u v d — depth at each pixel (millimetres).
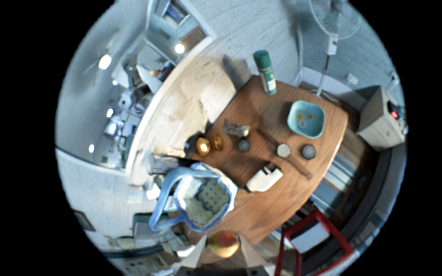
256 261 56
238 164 324
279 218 210
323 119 217
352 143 594
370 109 332
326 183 652
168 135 317
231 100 445
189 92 293
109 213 162
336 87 699
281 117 305
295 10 282
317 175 204
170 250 581
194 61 243
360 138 536
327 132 220
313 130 239
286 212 208
